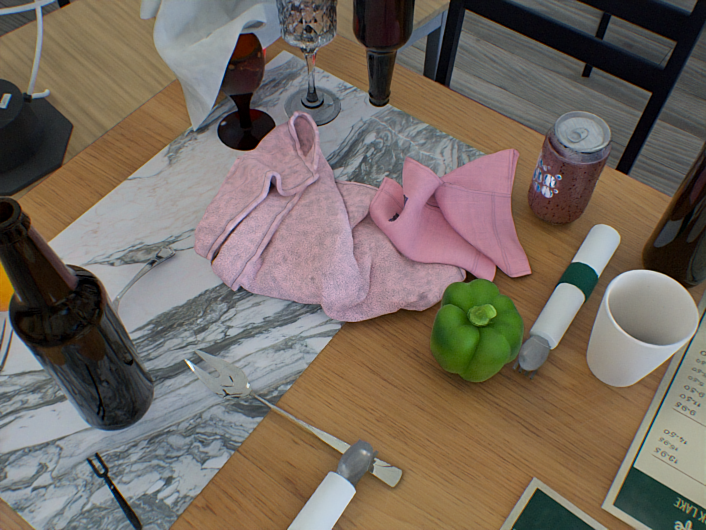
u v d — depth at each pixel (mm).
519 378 702
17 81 1210
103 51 1256
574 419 679
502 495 638
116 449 655
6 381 691
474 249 784
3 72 1222
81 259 772
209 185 833
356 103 913
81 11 1317
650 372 671
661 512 629
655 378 704
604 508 631
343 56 967
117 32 1285
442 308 649
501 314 653
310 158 824
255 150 840
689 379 701
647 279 655
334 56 966
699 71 2079
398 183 839
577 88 2034
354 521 624
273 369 702
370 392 692
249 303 744
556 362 713
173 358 707
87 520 619
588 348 702
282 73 943
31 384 690
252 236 744
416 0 1350
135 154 861
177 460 650
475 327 649
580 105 1995
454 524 623
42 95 1126
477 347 642
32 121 1093
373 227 779
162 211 811
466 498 636
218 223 747
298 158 833
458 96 926
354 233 763
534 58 2104
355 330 730
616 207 825
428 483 643
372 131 886
